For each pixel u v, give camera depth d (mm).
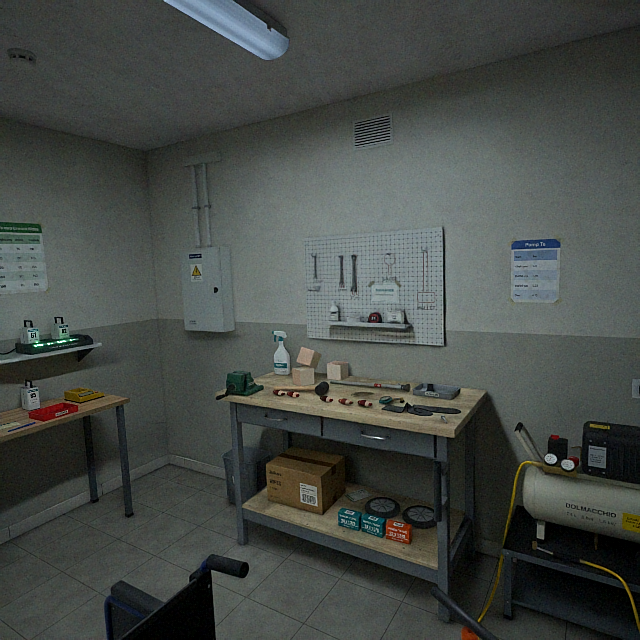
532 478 1969
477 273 2289
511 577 1949
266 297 3011
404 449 1979
